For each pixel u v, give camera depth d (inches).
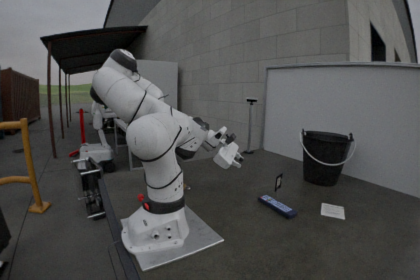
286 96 59.54
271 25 61.45
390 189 35.71
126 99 20.86
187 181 42.17
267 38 63.79
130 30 163.52
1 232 43.92
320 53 49.38
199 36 97.73
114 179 40.96
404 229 21.86
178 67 119.80
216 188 39.31
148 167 20.57
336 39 44.70
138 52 191.39
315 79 50.63
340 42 43.97
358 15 44.87
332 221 27.09
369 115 39.64
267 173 47.52
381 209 28.52
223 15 80.64
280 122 62.61
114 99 21.08
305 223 27.25
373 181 39.70
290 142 60.14
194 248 22.08
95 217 74.77
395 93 33.73
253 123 74.38
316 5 46.99
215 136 34.78
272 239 24.19
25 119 65.63
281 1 56.25
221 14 81.63
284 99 60.30
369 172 40.54
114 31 155.74
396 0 122.43
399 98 33.11
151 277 17.72
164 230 22.02
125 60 24.86
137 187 38.10
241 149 81.24
